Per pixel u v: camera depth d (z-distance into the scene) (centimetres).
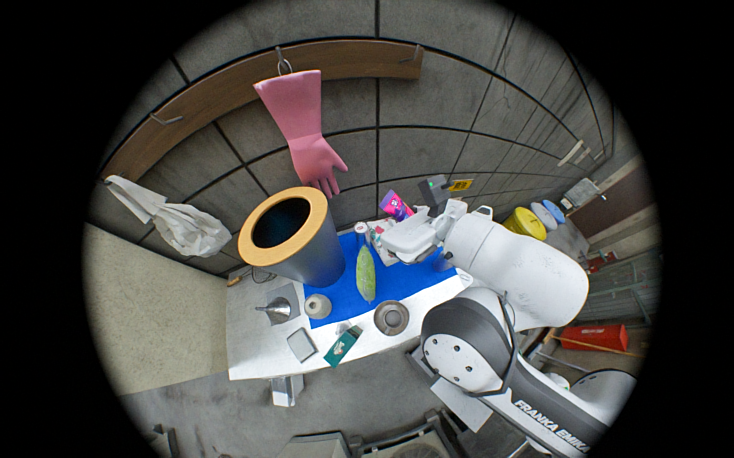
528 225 88.1
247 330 41.2
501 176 59.9
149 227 16.5
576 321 82.8
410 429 69.6
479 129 31.6
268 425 65.8
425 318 14.0
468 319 9.4
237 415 64.9
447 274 50.3
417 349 91.9
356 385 90.0
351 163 36.0
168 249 25.8
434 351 10.5
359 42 9.4
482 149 40.3
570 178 89.4
